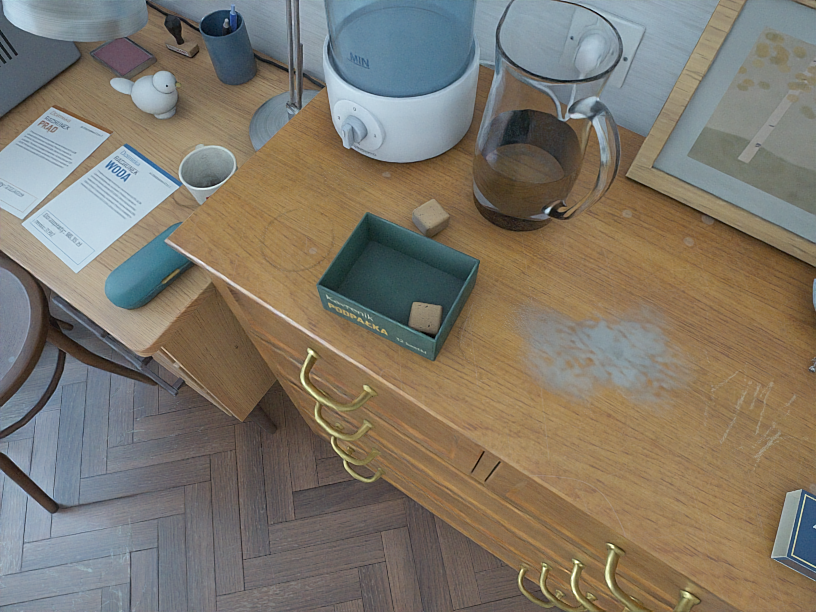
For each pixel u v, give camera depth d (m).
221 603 1.235
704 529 0.460
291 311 0.560
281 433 1.420
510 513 0.736
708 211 0.603
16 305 1.085
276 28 0.958
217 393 0.999
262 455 1.405
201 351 0.880
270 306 0.562
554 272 0.580
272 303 0.564
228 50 0.893
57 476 1.367
